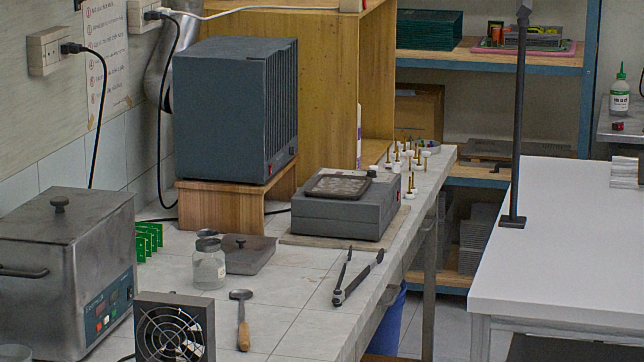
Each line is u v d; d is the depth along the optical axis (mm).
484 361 2402
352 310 2163
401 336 3982
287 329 2082
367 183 2557
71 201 2051
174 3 2697
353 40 2744
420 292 4351
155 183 2799
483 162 4126
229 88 2461
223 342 2029
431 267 3301
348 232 2485
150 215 2673
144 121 2705
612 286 2410
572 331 2337
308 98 2811
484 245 4187
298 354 1985
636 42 4181
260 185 2520
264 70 2433
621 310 2293
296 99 2694
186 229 2574
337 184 2579
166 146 2849
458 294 4183
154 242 2420
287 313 2149
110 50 2498
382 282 2331
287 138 2645
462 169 4096
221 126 2489
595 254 2587
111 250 2011
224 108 2476
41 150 2237
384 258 2418
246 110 2465
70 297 1887
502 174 4040
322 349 2004
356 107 2787
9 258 1888
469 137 4429
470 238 4191
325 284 2282
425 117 4108
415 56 3982
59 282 1878
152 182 2780
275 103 2534
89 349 1955
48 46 2164
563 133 4337
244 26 2800
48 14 2223
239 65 2441
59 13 2265
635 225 2772
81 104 2388
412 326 4060
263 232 2535
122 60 2562
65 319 1895
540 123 4348
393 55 3193
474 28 4310
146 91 2623
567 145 4239
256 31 2796
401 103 4113
